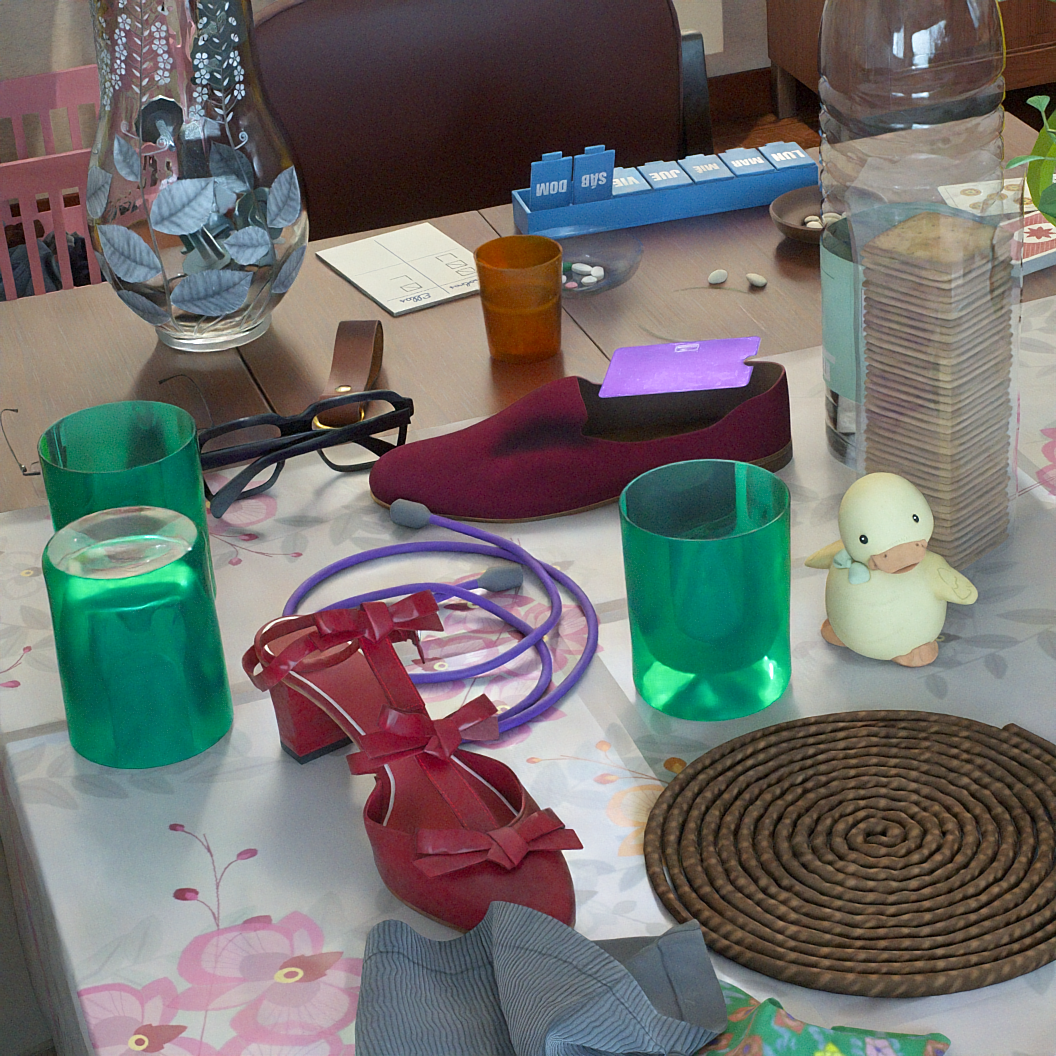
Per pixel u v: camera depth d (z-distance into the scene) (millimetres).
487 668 1418
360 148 2241
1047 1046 1131
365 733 1301
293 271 1793
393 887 1251
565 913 1208
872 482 1371
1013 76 4007
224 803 1333
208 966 1217
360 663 1327
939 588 1383
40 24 3848
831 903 1216
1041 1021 1146
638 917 1229
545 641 1448
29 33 3849
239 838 1305
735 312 1803
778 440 1591
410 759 1300
